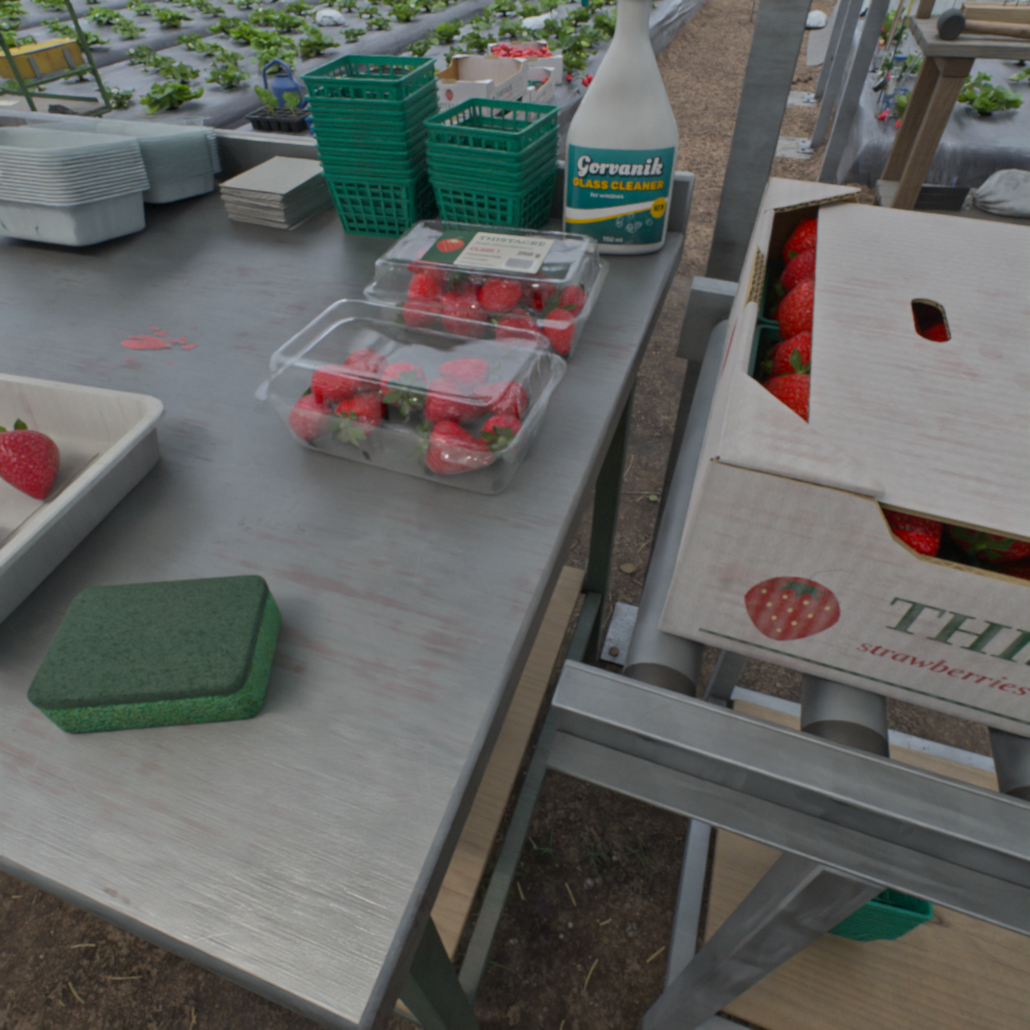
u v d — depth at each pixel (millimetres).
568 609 1068
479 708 307
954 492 254
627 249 650
